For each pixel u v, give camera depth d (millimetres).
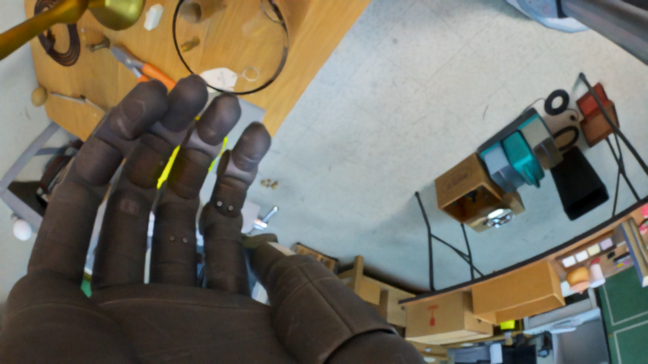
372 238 2296
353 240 2387
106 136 87
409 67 1116
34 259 53
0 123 351
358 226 2193
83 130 522
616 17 285
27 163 508
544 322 1559
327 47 291
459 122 1258
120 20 275
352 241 2405
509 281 830
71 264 62
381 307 2550
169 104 111
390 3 920
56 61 360
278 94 356
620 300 1057
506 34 855
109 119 86
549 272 693
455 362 2335
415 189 1714
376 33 1035
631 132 856
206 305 77
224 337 66
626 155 969
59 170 586
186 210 134
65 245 63
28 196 555
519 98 1047
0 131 359
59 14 183
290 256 121
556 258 695
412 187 1706
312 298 82
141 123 90
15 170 437
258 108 379
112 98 421
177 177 137
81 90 418
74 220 70
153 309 62
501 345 2236
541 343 1637
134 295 65
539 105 1030
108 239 88
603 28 350
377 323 67
